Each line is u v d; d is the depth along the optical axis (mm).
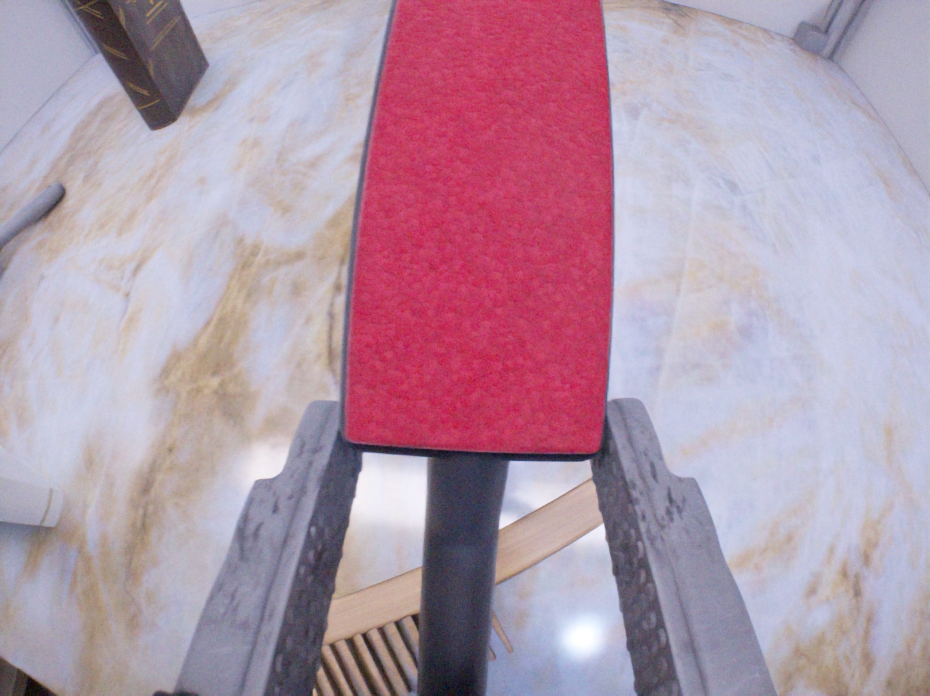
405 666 177
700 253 280
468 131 79
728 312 260
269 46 439
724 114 358
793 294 266
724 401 234
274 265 281
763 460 217
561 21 81
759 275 272
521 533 199
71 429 227
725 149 332
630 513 70
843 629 165
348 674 173
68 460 217
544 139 80
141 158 354
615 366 246
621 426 87
